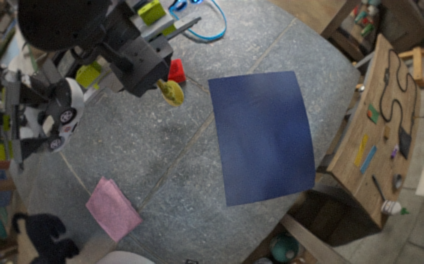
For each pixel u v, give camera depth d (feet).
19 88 0.506
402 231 0.923
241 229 1.187
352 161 1.326
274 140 1.245
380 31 3.867
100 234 1.184
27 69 2.254
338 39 3.544
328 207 2.607
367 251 1.236
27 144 0.604
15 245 3.052
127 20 0.467
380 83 1.406
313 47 1.331
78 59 0.402
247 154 1.238
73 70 1.253
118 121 1.281
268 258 1.859
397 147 1.310
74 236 1.176
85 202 1.214
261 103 1.274
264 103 1.274
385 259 0.906
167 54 0.651
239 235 1.182
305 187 1.206
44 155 1.262
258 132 1.250
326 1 4.122
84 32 0.226
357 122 1.362
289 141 1.243
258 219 1.193
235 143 1.247
